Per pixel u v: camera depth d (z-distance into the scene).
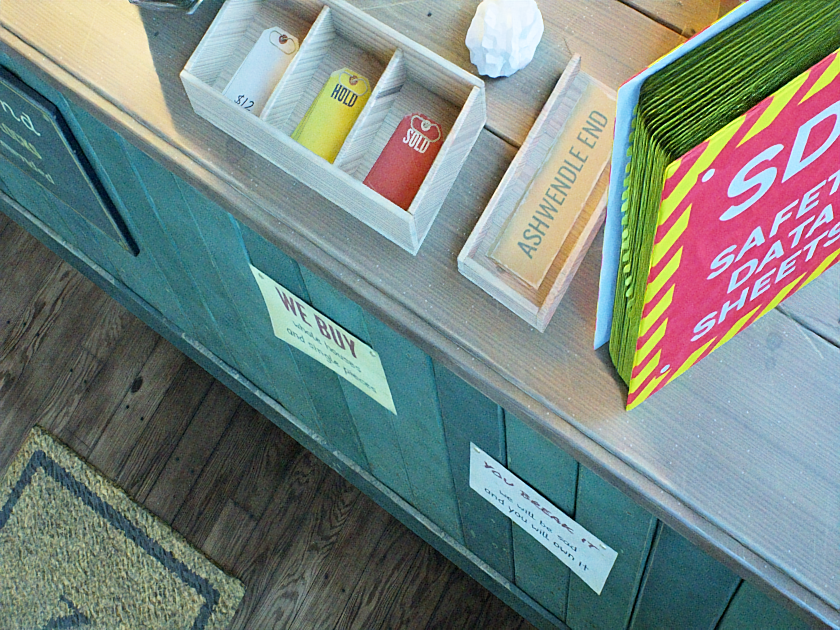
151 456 1.931
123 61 1.068
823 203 0.784
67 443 1.958
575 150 0.968
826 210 0.799
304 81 1.016
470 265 0.925
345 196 0.957
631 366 0.855
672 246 0.687
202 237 1.310
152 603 1.830
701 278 0.757
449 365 0.944
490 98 1.004
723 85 0.629
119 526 1.885
